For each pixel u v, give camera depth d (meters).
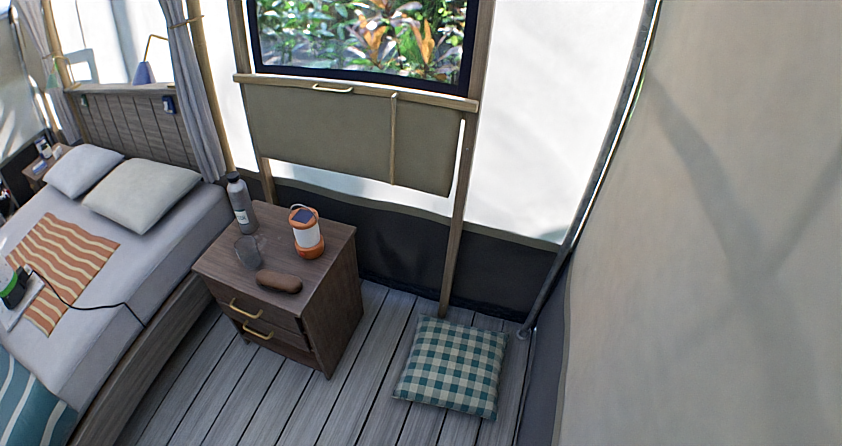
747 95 0.319
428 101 0.943
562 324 1.067
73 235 1.107
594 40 0.771
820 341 0.157
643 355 0.479
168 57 1.173
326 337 1.248
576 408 0.704
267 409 1.248
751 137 0.309
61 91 1.336
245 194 1.105
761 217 0.274
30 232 1.081
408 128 1.025
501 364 1.408
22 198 1.899
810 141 0.199
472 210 1.258
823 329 0.157
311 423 1.231
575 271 1.078
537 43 0.832
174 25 0.835
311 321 1.094
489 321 1.648
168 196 1.207
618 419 0.484
